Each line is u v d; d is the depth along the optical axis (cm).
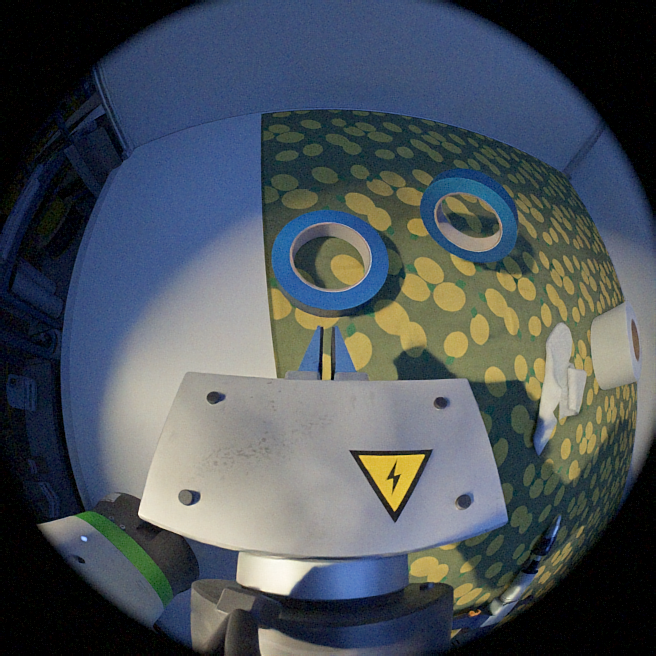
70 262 101.5
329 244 29.0
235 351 25.1
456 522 6.1
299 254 28.4
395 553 5.6
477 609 13.2
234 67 25.4
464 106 36.1
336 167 32.9
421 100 36.6
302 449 8.6
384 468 8.0
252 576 5.2
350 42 23.1
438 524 6.2
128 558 9.7
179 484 7.0
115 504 16.1
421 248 29.8
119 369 23.4
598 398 26.0
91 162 56.2
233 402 10.1
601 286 33.7
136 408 22.4
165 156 33.1
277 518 6.6
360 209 30.8
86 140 44.0
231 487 7.3
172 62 18.9
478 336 27.2
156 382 23.5
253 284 27.1
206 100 31.0
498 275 29.9
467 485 7.1
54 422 69.1
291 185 31.3
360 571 5.1
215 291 26.7
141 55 13.1
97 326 24.4
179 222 29.0
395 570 5.4
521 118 33.9
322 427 9.4
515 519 20.6
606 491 19.4
